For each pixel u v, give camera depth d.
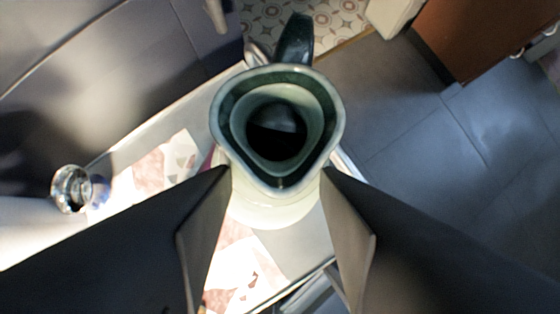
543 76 1.539
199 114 0.516
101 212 0.475
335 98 0.076
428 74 1.484
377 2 1.359
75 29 0.334
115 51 0.415
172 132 0.508
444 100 1.461
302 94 0.083
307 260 0.479
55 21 0.299
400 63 1.487
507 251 1.328
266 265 0.473
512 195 1.384
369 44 1.499
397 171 1.381
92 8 0.325
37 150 0.479
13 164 0.452
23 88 0.334
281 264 0.476
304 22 0.094
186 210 0.055
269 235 0.484
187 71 0.622
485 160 1.412
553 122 1.482
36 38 0.297
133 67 0.492
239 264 0.472
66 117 0.471
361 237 0.050
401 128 1.421
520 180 1.402
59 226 0.387
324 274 1.139
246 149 0.078
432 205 1.358
